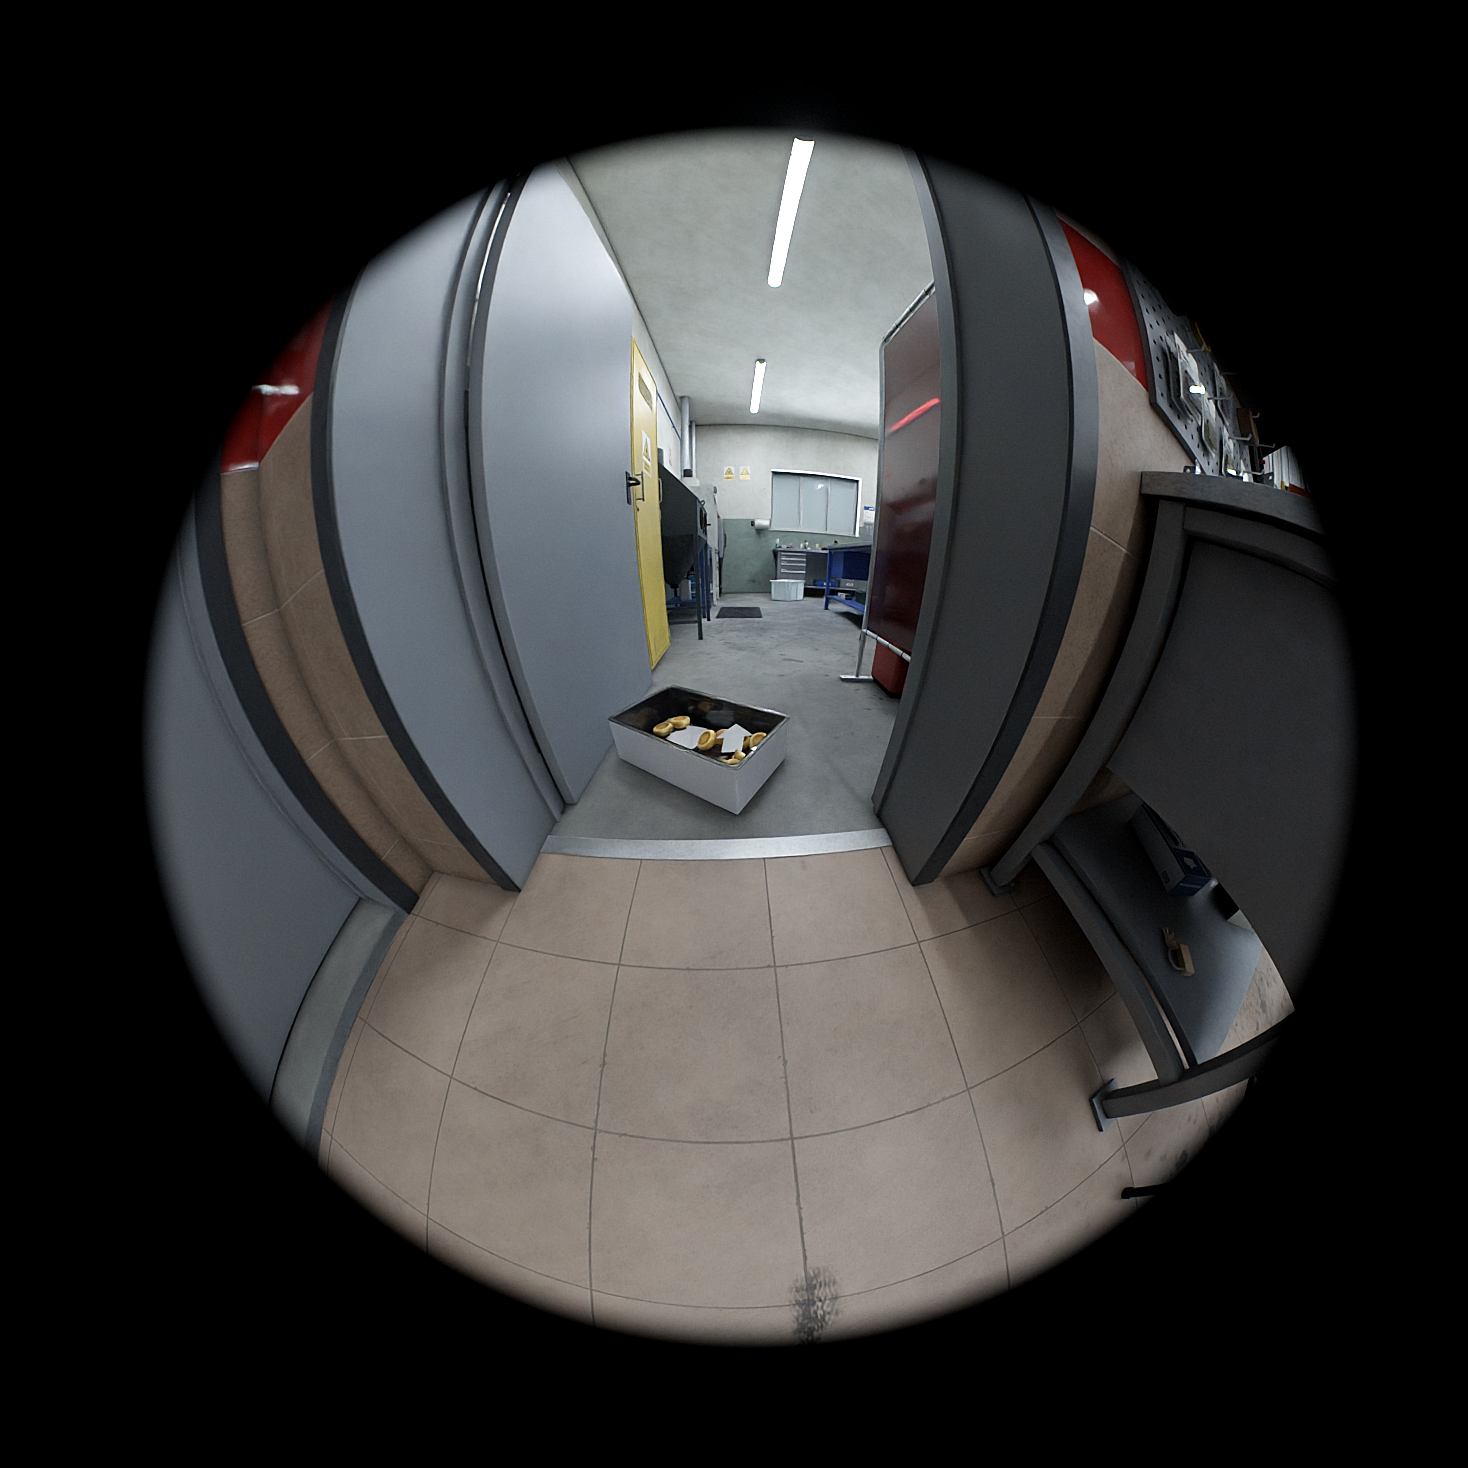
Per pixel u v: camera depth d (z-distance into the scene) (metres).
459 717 0.429
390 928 0.369
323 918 0.252
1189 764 0.182
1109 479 0.161
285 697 0.177
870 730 1.200
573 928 0.508
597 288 0.295
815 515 5.042
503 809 0.545
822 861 0.683
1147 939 0.206
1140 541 0.196
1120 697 0.287
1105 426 0.119
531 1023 0.328
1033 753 0.412
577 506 0.690
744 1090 0.289
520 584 0.529
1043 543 0.244
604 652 1.002
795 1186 0.152
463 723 0.440
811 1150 0.202
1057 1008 0.295
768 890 0.620
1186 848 0.256
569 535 0.685
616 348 0.566
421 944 0.376
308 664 0.207
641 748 0.907
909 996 0.402
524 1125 0.174
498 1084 0.216
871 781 0.930
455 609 0.394
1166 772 0.222
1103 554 0.221
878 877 0.635
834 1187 0.145
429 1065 0.185
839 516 5.052
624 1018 0.375
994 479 0.284
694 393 2.762
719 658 1.976
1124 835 0.400
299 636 0.176
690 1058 0.330
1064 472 0.175
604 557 0.921
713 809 0.831
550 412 0.437
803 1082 0.298
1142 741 0.268
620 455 0.876
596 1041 0.331
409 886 0.449
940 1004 0.377
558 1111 0.213
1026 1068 0.228
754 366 2.176
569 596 0.741
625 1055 0.320
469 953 0.403
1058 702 0.355
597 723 0.967
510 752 0.584
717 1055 0.337
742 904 0.590
